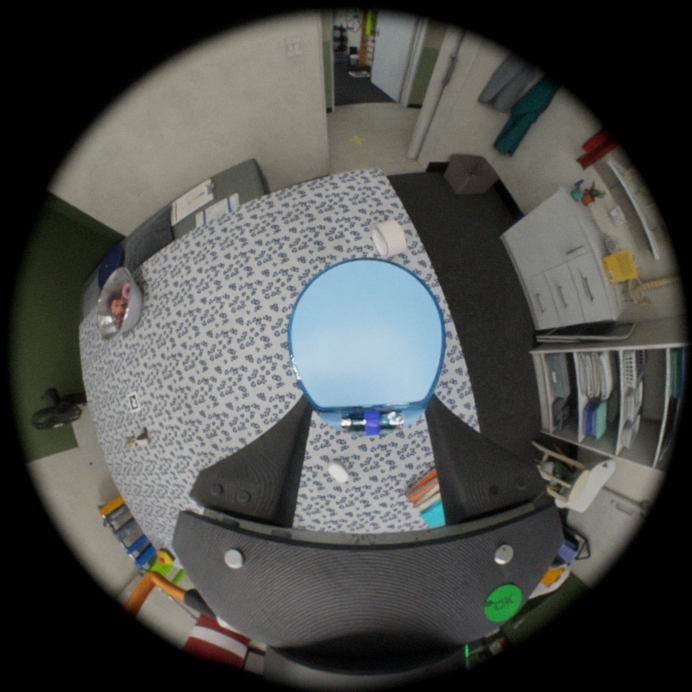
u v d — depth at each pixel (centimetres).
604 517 63.3
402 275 7.8
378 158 150.0
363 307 7.9
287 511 6.3
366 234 55.6
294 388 53.9
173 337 53.5
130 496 50.4
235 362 53.8
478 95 57.0
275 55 28.4
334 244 55.3
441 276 146.9
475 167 138.3
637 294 51.7
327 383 8.1
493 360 145.9
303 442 9.2
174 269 54.2
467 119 83.4
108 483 72.8
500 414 144.7
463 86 52.2
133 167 49.1
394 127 152.6
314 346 8.1
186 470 52.2
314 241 55.2
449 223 148.8
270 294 54.5
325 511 52.9
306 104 66.1
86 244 85.2
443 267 147.2
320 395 8.1
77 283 80.5
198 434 52.8
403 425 9.3
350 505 53.1
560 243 89.7
